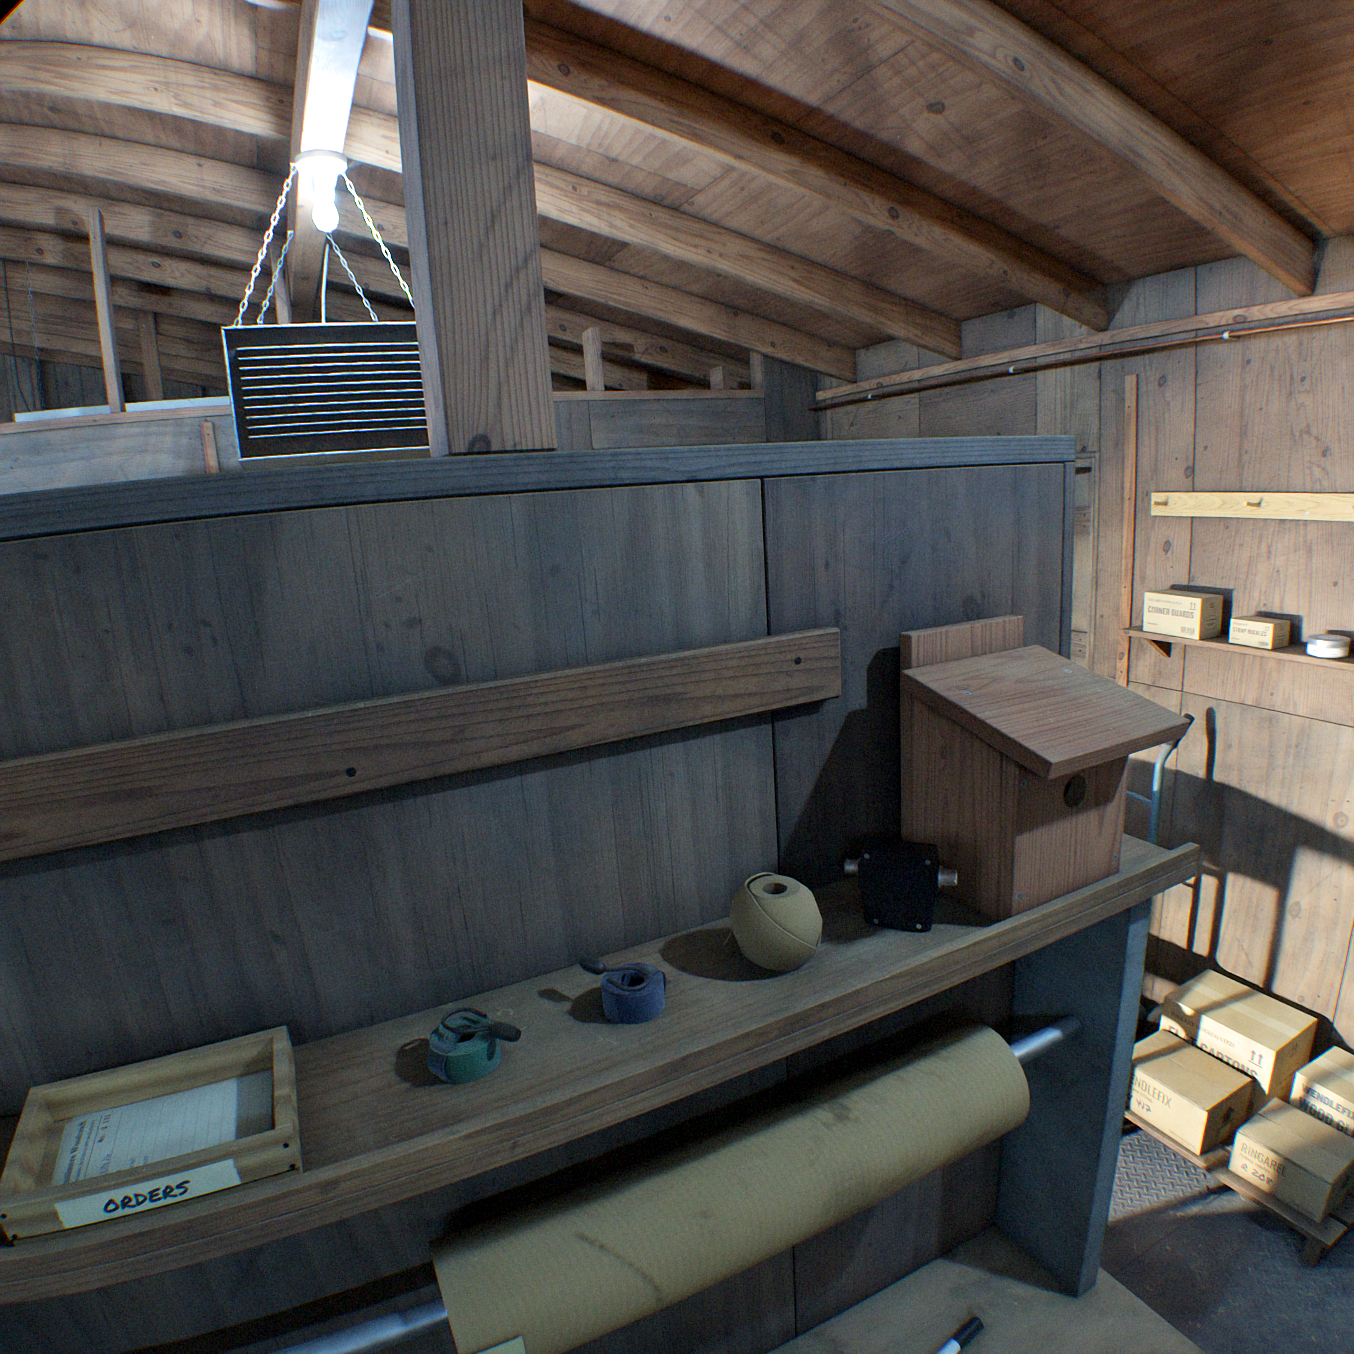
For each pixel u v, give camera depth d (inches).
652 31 63.65
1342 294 73.72
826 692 31.45
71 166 88.40
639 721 28.09
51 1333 22.93
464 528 25.05
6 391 226.90
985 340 117.41
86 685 21.15
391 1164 19.74
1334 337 75.83
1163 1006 94.76
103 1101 21.76
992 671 32.16
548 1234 25.88
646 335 152.60
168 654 21.99
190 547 21.77
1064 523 36.71
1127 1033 35.80
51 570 20.28
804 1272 38.41
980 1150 42.78
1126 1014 35.42
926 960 26.99
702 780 30.54
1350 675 80.62
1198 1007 91.47
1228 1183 78.25
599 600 27.43
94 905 22.12
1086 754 26.69
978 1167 43.04
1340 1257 69.97
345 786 24.12
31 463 102.51
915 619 33.75
